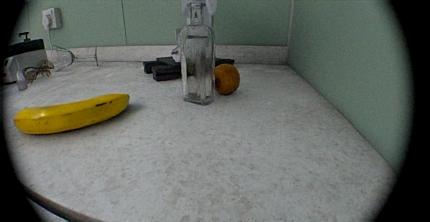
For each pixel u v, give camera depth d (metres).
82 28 0.708
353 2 0.214
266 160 0.164
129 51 0.692
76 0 0.668
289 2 0.542
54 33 0.744
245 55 0.616
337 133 0.202
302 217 0.109
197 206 0.121
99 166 0.156
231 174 0.149
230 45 0.623
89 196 0.125
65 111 0.195
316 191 0.128
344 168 0.148
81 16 0.689
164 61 0.471
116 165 0.158
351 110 0.221
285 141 0.191
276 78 0.435
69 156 0.167
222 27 0.609
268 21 0.575
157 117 0.248
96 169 0.152
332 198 0.120
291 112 0.258
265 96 0.320
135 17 0.652
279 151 0.176
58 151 0.173
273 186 0.135
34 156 0.162
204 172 0.151
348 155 0.164
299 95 0.323
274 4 0.553
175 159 0.167
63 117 0.193
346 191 0.125
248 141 0.193
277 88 0.362
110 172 0.150
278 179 0.142
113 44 0.708
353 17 0.217
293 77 0.443
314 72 0.358
